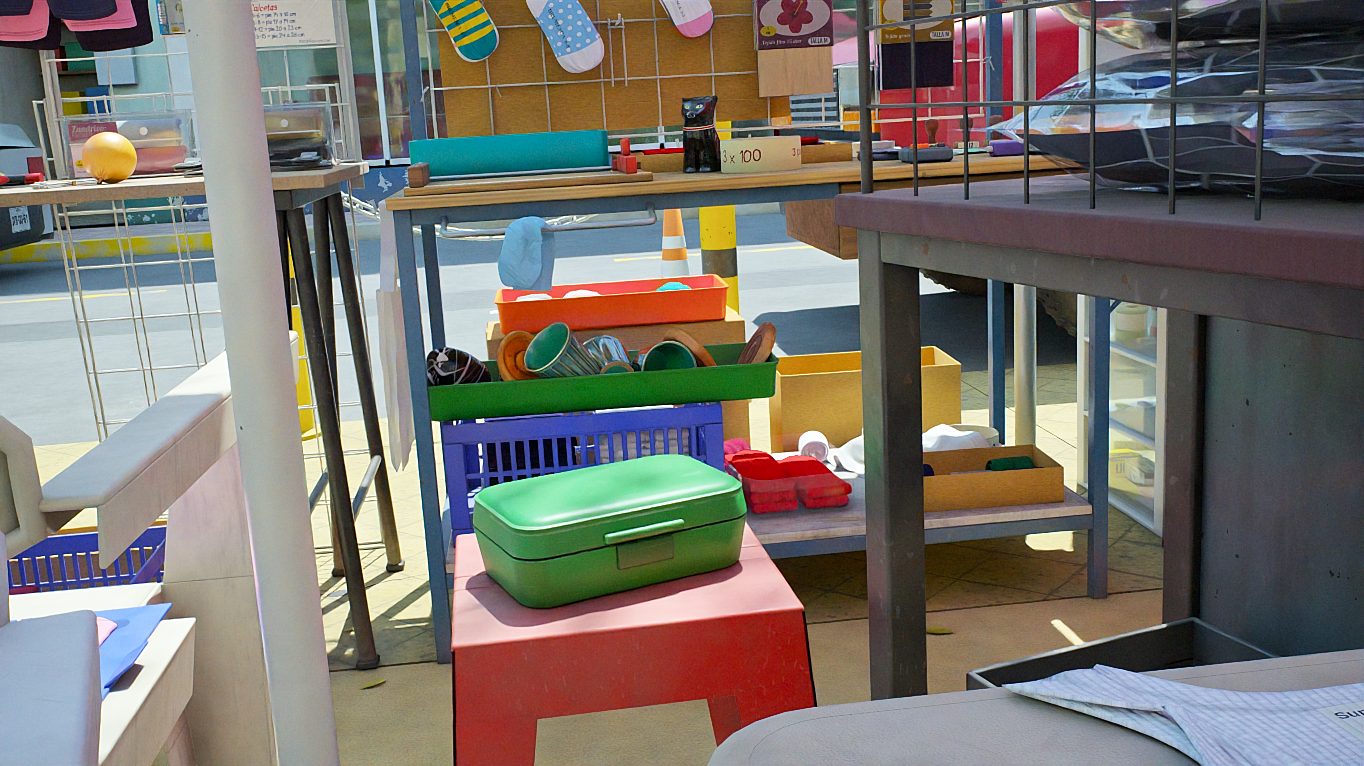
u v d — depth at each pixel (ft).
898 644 2.867
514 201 6.165
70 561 7.448
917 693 2.908
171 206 7.720
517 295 8.690
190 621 3.602
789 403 8.405
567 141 6.910
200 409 2.805
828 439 8.469
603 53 7.490
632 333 8.145
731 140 6.554
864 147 2.712
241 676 3.981
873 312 2.742
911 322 2.743
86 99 7.507
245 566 3.945
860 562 7.741
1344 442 2.719
